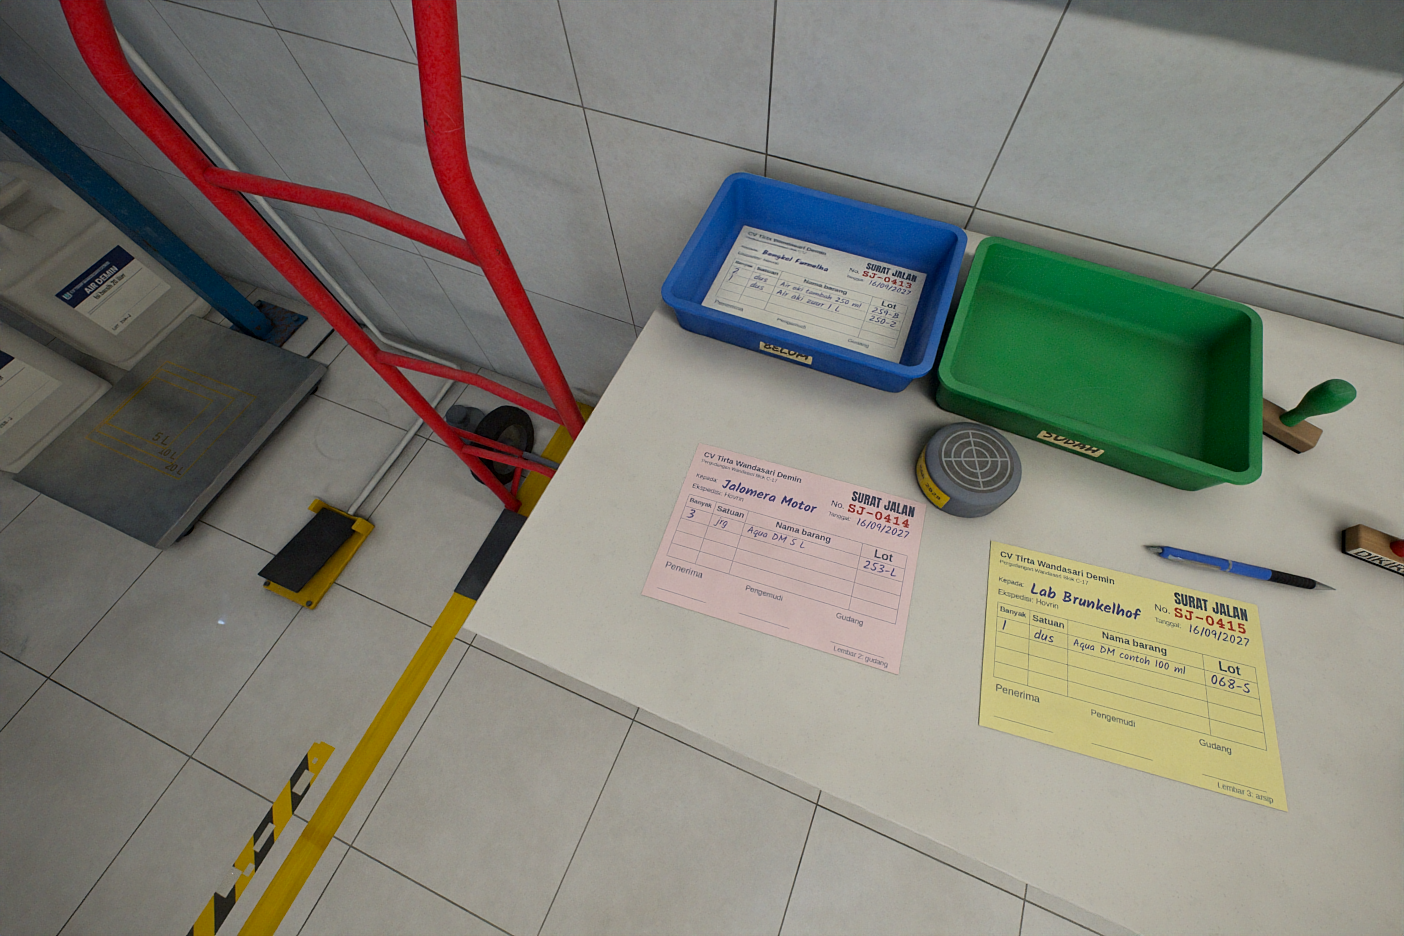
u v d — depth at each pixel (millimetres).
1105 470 483
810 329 545
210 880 994
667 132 667
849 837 1021
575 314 1091
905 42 497
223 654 1166
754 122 615
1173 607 429
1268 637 420
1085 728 392
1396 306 526
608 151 725
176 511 1226
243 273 1578
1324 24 392
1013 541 454
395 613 1204
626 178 752
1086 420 499
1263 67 423
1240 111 449
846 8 492
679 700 401
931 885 989
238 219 570
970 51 484
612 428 502
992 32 467
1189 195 514
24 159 1484
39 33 981
